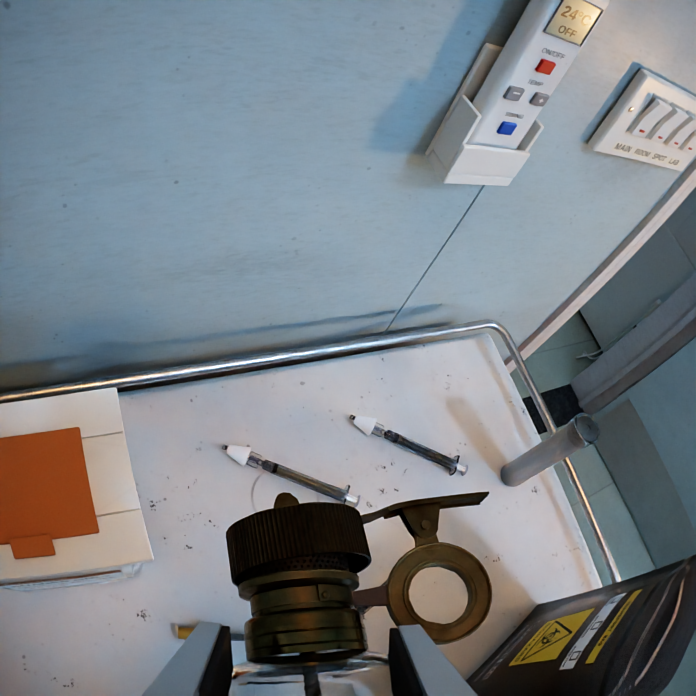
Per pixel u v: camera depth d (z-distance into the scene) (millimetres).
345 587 130
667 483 1560
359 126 314
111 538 244
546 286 639
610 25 284
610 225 553
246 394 475
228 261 385
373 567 424
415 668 89
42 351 389
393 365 545
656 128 385
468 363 580
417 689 81
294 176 334
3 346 362
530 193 443
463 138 315
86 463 261
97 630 320
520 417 562
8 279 306
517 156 340
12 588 265
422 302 556
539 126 326
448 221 440
